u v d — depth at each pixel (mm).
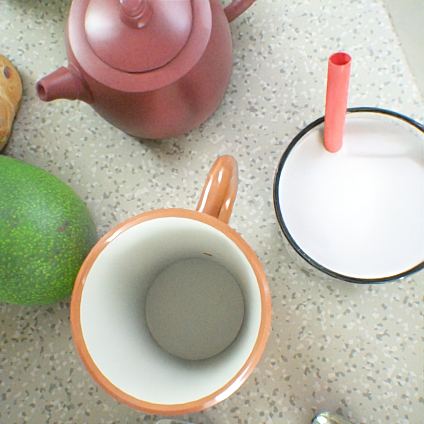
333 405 293
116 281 254
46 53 348
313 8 337
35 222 258
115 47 270
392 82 324
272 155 322
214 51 278
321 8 337
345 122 225
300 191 222
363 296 302
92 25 275
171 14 270
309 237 218
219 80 292
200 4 276
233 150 325
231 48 298
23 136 338
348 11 335
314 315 302
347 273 214
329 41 332
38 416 306
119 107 282
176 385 239
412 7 1296
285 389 297
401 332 297
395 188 218
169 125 297
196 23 274
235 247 224
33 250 256
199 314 302
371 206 218
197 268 307
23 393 309
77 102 339
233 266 271
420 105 320
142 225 227
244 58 335
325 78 328
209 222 220
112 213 324
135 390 219
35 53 348
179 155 327
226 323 300
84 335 219
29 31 351
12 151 337
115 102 280
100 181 328
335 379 295
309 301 304
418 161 220
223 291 303
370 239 216
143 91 271
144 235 241
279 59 333
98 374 213
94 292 232
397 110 320
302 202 221
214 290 304
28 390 309
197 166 325
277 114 326
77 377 308
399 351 295
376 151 222
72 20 281
